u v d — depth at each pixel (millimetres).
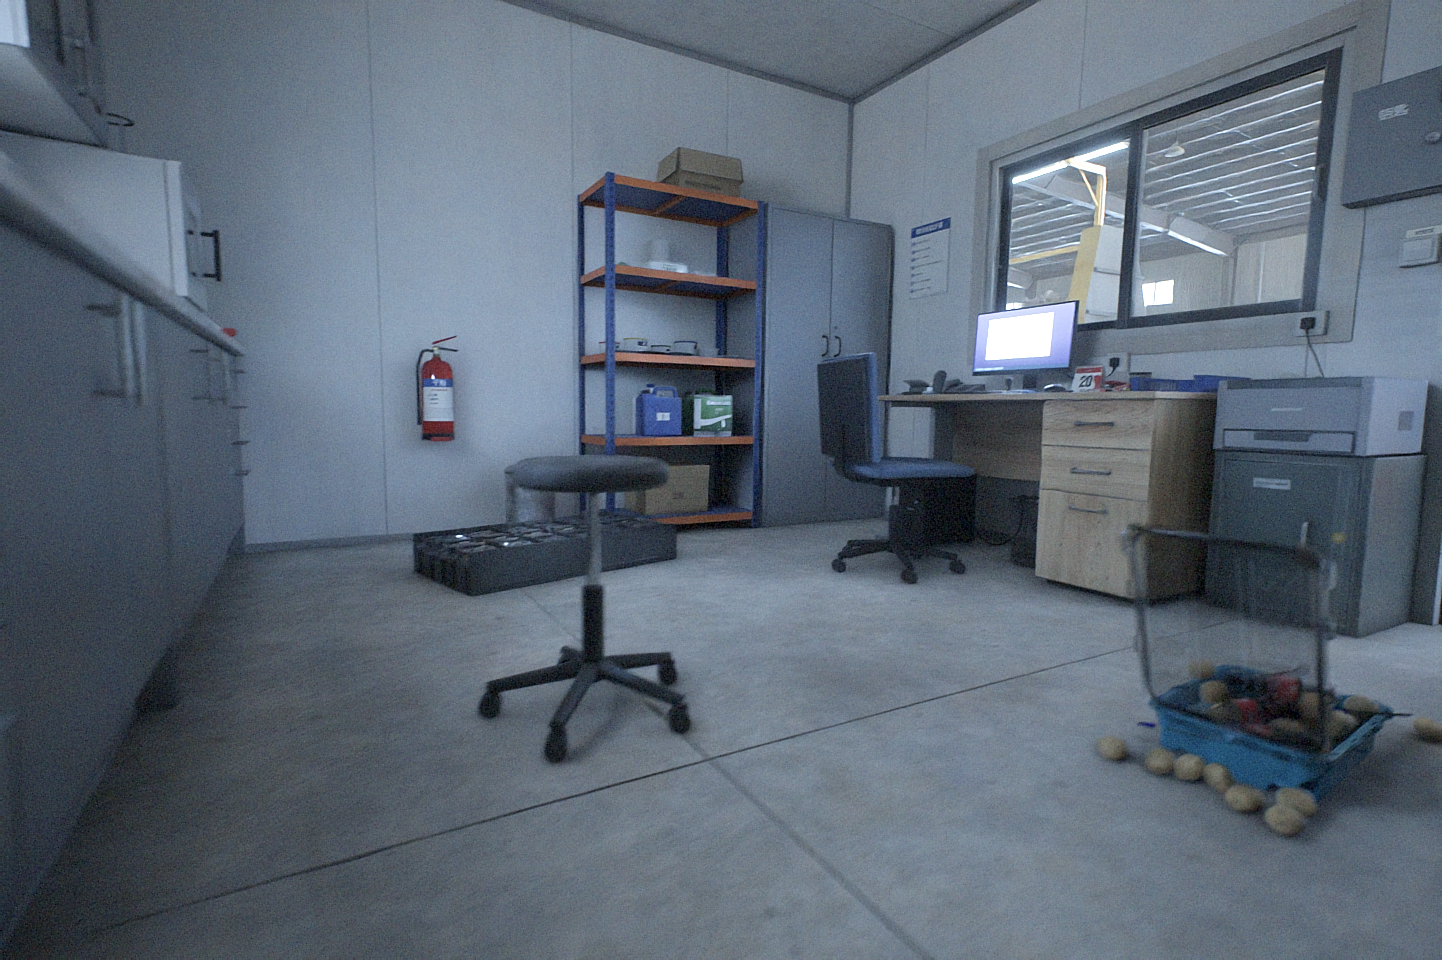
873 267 4226
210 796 1212
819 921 930
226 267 3039
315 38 3128
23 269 831
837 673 1798
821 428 3050
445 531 2896
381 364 3366
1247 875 1043
